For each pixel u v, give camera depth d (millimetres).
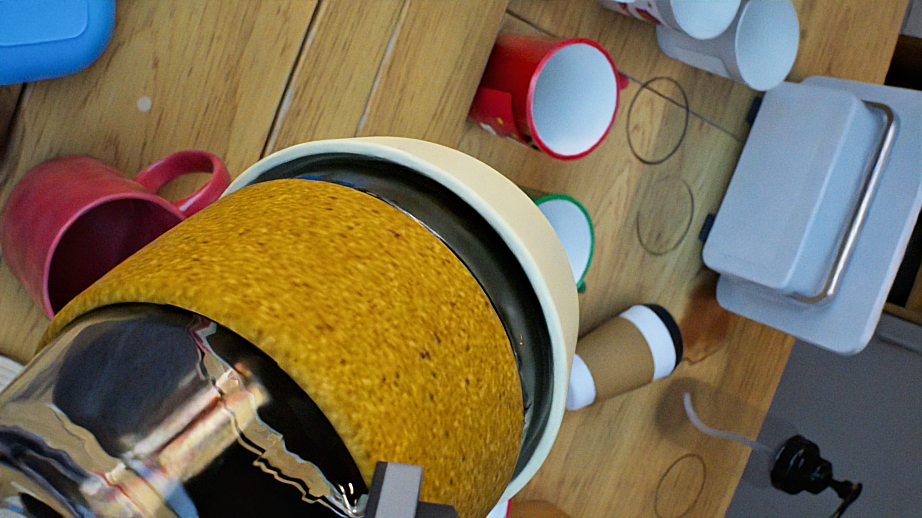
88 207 462
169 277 168
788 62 818
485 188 221
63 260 555
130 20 548
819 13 976
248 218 188
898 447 1972
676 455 1014
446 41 673
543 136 738
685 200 924
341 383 162
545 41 690
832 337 850
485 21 687
